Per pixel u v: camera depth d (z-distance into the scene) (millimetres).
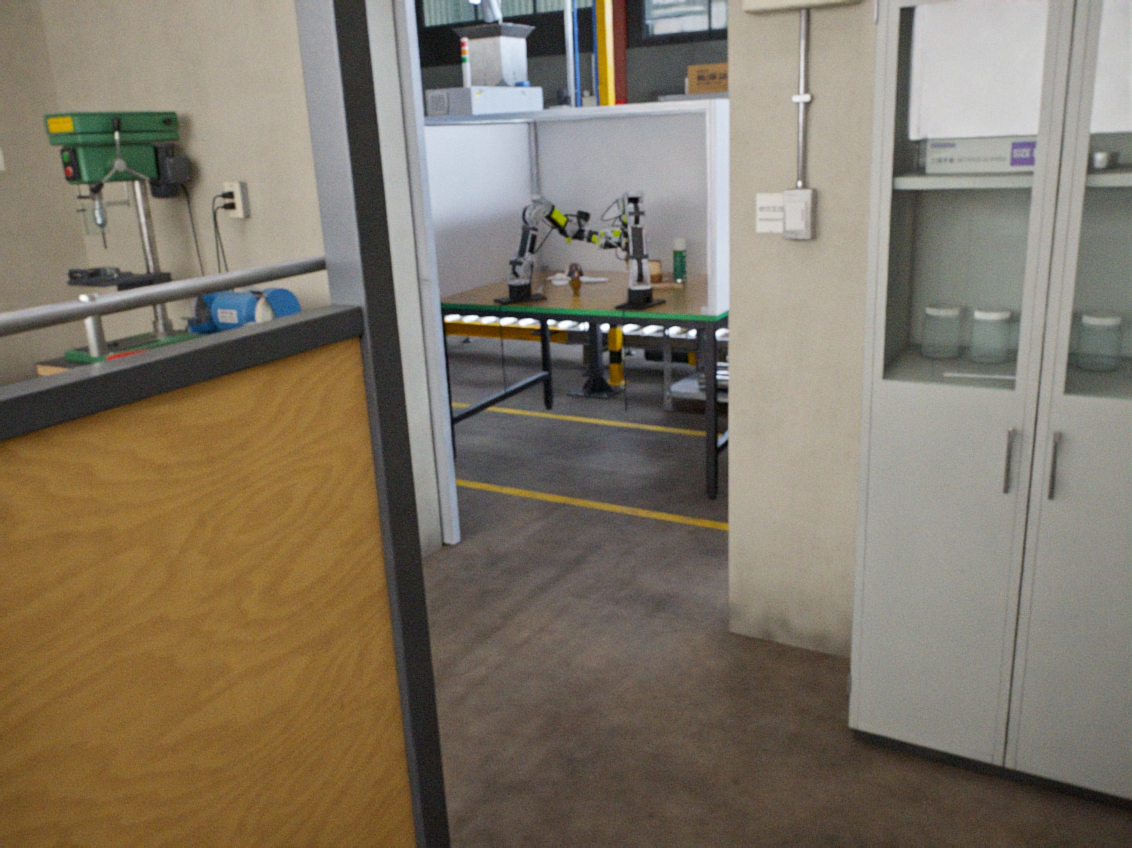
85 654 772
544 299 4268
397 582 1086
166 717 846
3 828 727
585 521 3826
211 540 869
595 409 5344
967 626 2138
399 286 3286
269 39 3207
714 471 3939
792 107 2431
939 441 2059
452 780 2329
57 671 752
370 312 1001
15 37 3660
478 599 3228
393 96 3162
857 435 2578
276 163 3342
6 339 3747
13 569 713
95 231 3930
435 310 3397
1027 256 1878
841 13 2314
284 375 925
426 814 1181
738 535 2839
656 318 3872
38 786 748
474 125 4554
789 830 2111
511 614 3117
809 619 2799
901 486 2126
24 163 3738
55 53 3755
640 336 5869
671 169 4714
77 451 748
